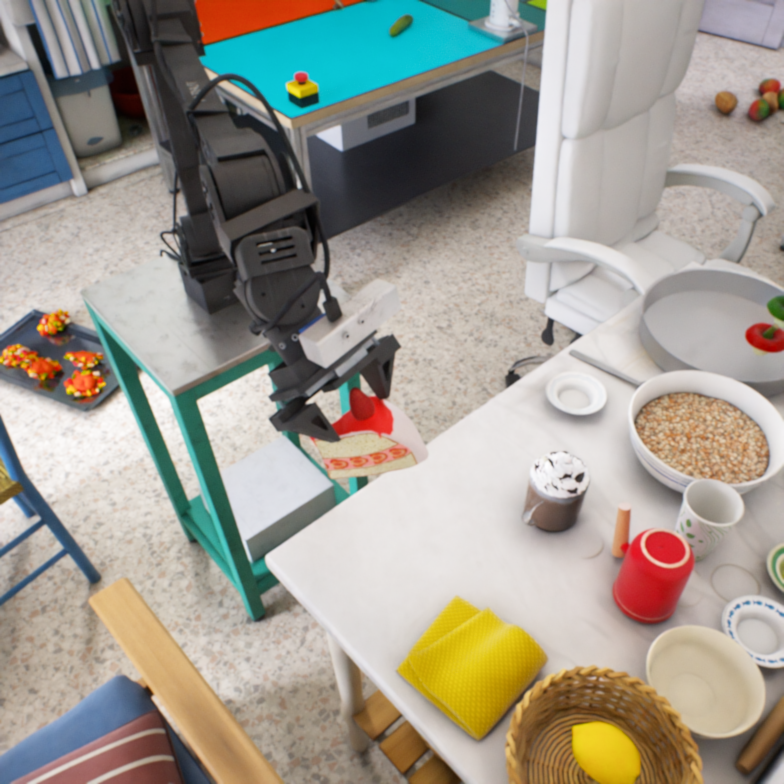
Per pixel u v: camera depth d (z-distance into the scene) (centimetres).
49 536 197.5
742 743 86.7
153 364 122.0
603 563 102.7
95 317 136.2
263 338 127.0
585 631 95.7
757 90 398.6
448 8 271.6
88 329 250.8
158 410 229.3
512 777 76.3
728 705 88.1
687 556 89.4
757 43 439.5
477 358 249.2
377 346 68.6
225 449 219.5
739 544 105.4
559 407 119.4
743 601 96.7
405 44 248.0
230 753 104.6
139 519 202.0
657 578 88.9
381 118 297.7
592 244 175.2
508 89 336.5
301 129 215.0
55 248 285.0
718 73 412.3
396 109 300.5
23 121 276.4
